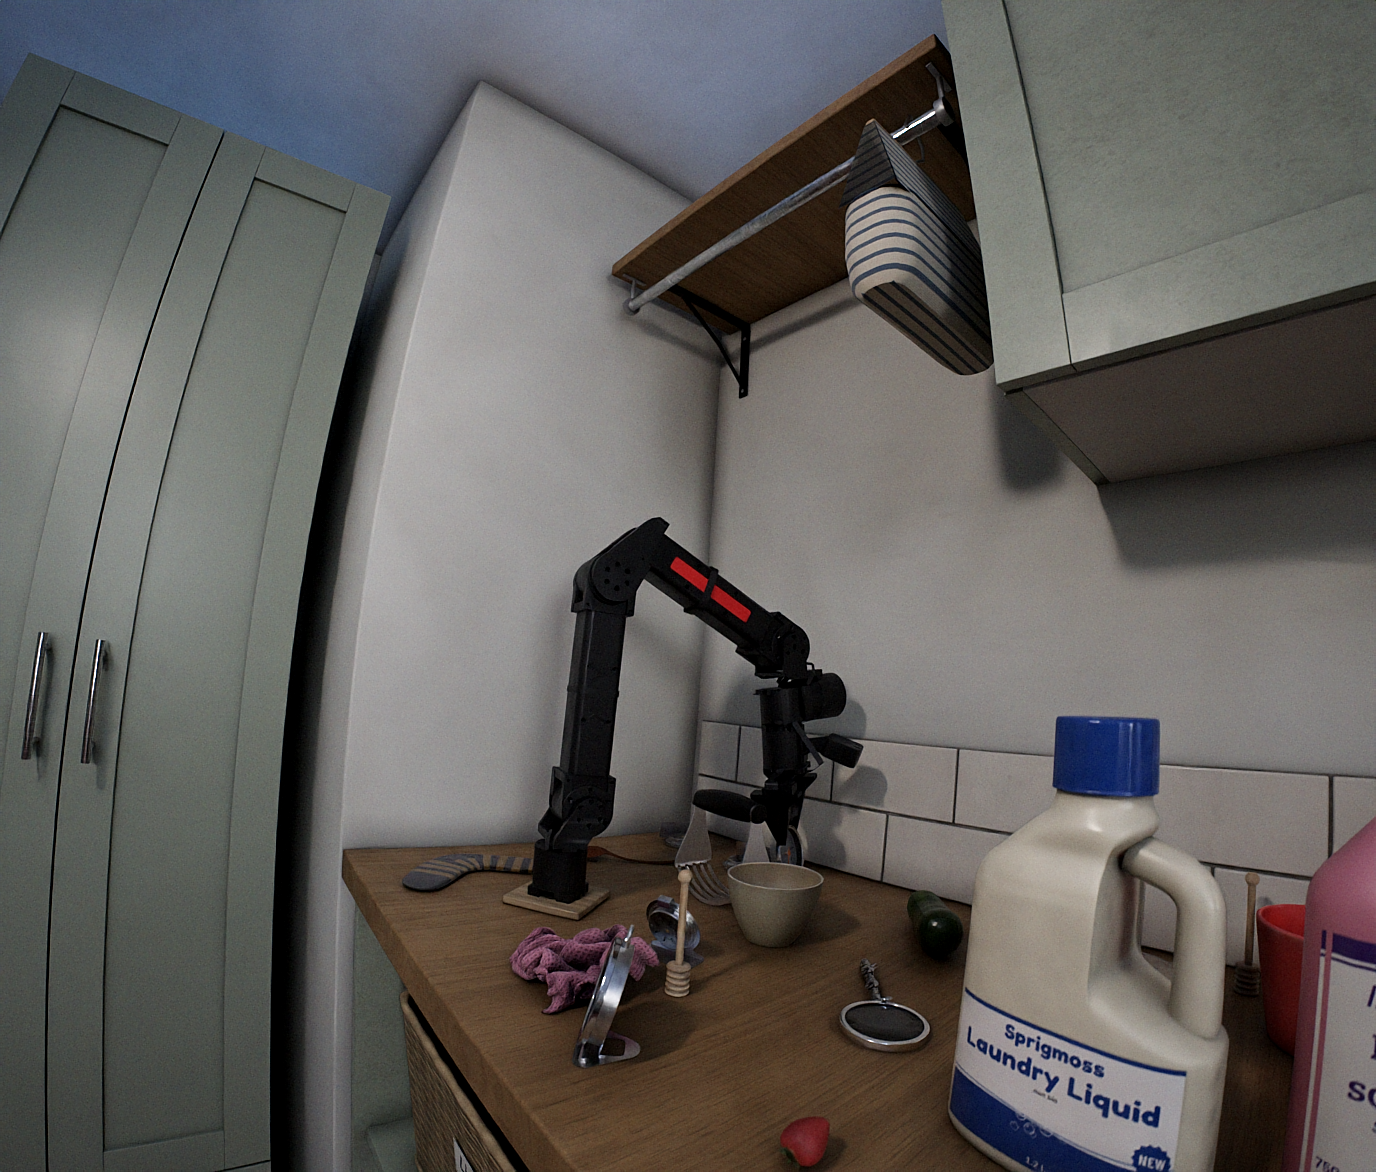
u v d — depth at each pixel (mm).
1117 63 420
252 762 837
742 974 512
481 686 909
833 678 838
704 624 1192
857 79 925
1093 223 432
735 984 492
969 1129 281
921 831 767
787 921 565
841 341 1030
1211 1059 215
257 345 891
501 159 991
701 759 1122
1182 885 249
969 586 789
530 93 1003
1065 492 702
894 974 512
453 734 874
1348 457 470
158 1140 668
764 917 566
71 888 659
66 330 714
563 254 1060
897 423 919
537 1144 290
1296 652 486
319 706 999
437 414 898
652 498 1140
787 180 824
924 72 617
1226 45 354
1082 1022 249
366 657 806
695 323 1249
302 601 1337
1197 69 370
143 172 778
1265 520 523
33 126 673
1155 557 608
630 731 1067
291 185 921
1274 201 329
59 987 629
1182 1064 216
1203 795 523
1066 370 443
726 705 1110
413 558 861
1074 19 453
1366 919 198
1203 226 365
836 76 925
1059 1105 245
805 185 763
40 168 687
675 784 1117
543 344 1022
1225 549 551
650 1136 291
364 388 1163
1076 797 292
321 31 854
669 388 1189
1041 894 284
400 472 858
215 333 850
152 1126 668
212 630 827
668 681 1127
